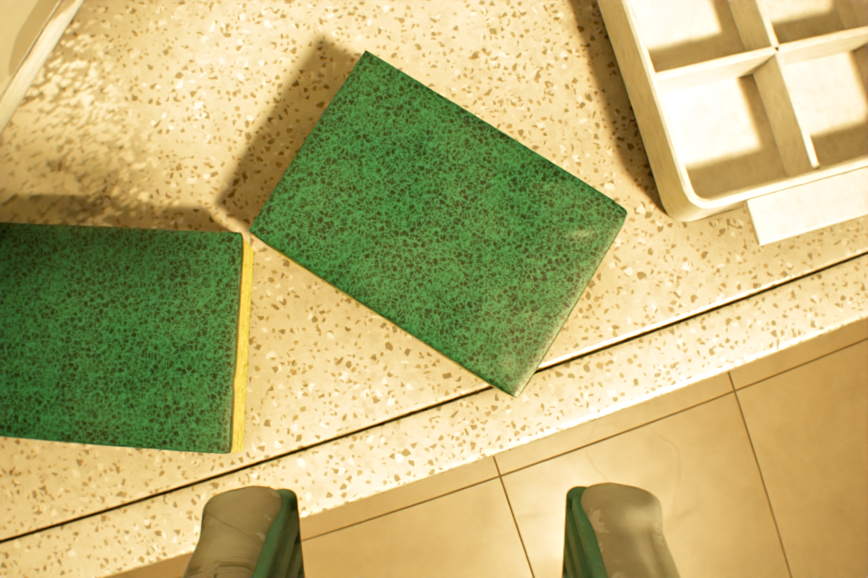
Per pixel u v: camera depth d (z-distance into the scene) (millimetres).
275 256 345
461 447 340
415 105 319
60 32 346
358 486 338
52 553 331
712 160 350
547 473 1160
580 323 346
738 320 348
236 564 123
